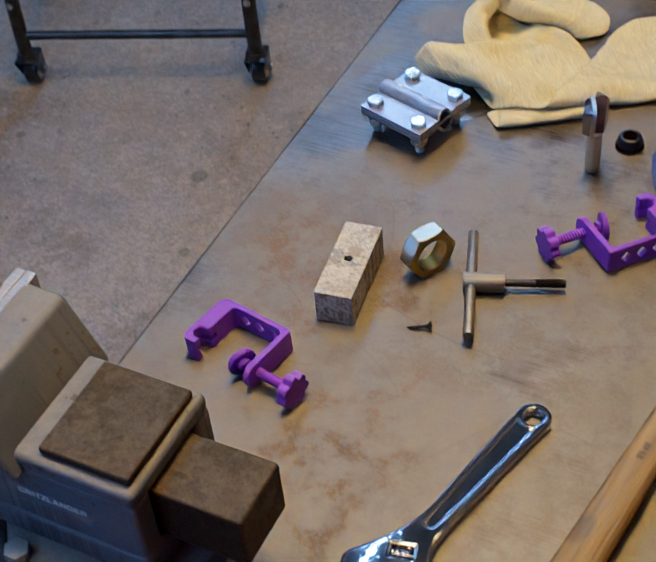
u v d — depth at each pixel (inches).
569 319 39.99
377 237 41.41
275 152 102.96
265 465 32.29
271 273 42.35
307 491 36.30
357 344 39.94
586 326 39.74
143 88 110.13
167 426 32.22
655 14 50.67
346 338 40.15
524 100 46.46
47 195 101.48
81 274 95.06
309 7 116.63
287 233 43.59
